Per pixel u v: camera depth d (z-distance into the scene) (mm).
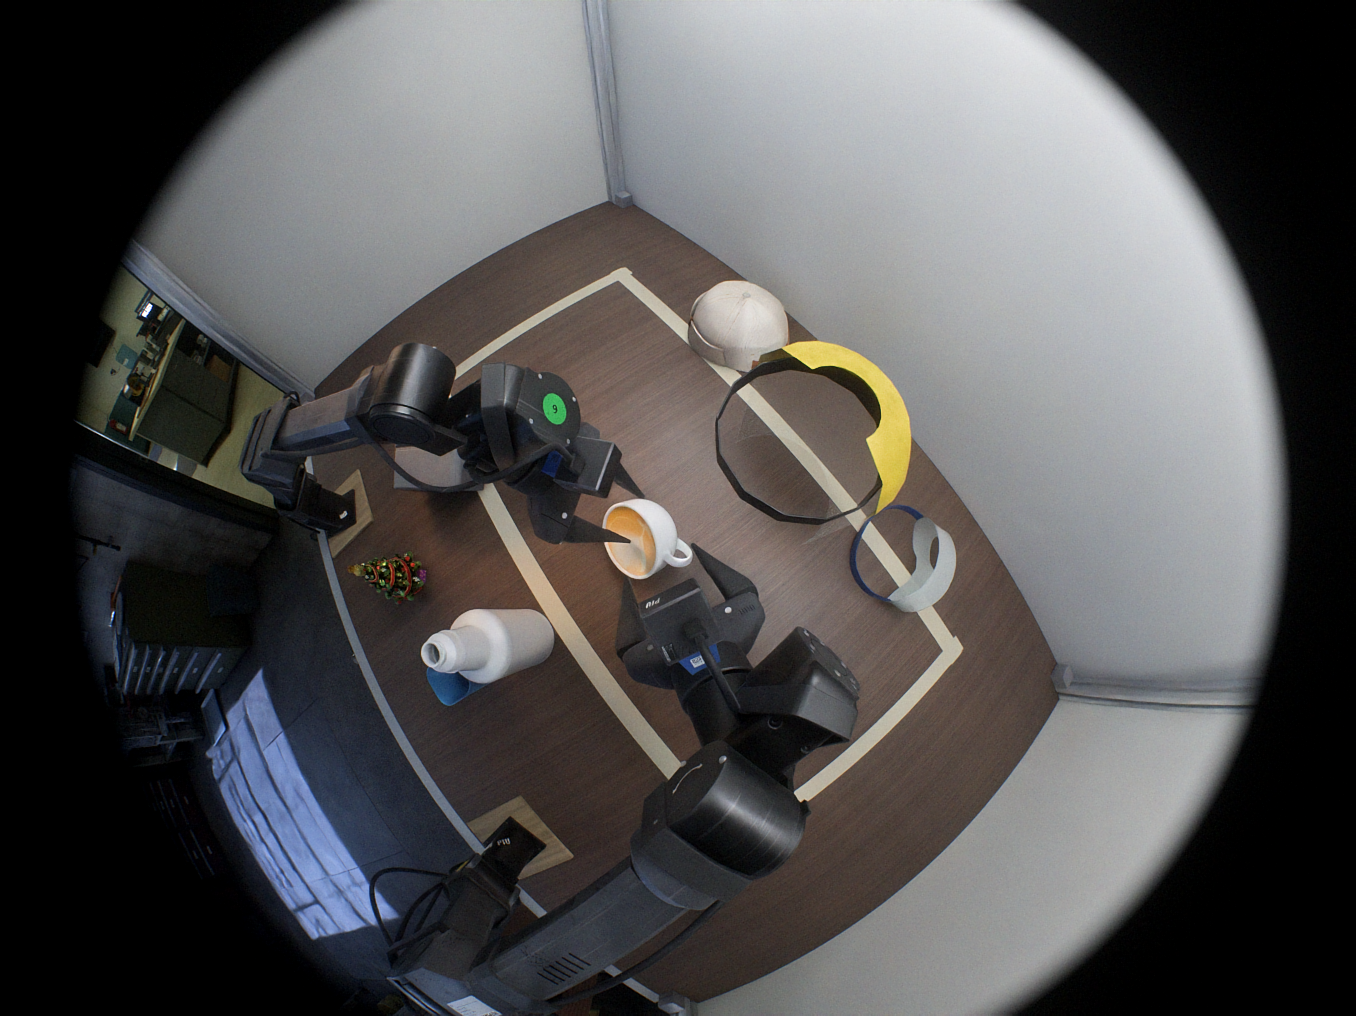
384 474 569
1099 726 299
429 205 519
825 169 363
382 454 213
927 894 303
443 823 1032
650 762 446
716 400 605
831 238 455
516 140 506
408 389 185
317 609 1285
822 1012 171
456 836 1018
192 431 1251
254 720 1042
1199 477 132
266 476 226
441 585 514
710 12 215
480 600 509
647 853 109
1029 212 191
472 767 432
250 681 1115
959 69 119
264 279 346
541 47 320
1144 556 236
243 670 1128
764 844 111
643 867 110
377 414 177
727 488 561
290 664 1185
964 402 445
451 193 529
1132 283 132
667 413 597
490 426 209
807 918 347
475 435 254
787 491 560
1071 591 387
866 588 486
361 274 532
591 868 387
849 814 412
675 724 464
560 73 399
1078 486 318
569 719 463
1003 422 397
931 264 350
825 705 153
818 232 465
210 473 1519
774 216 508
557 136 550
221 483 1490
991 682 463
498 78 345
